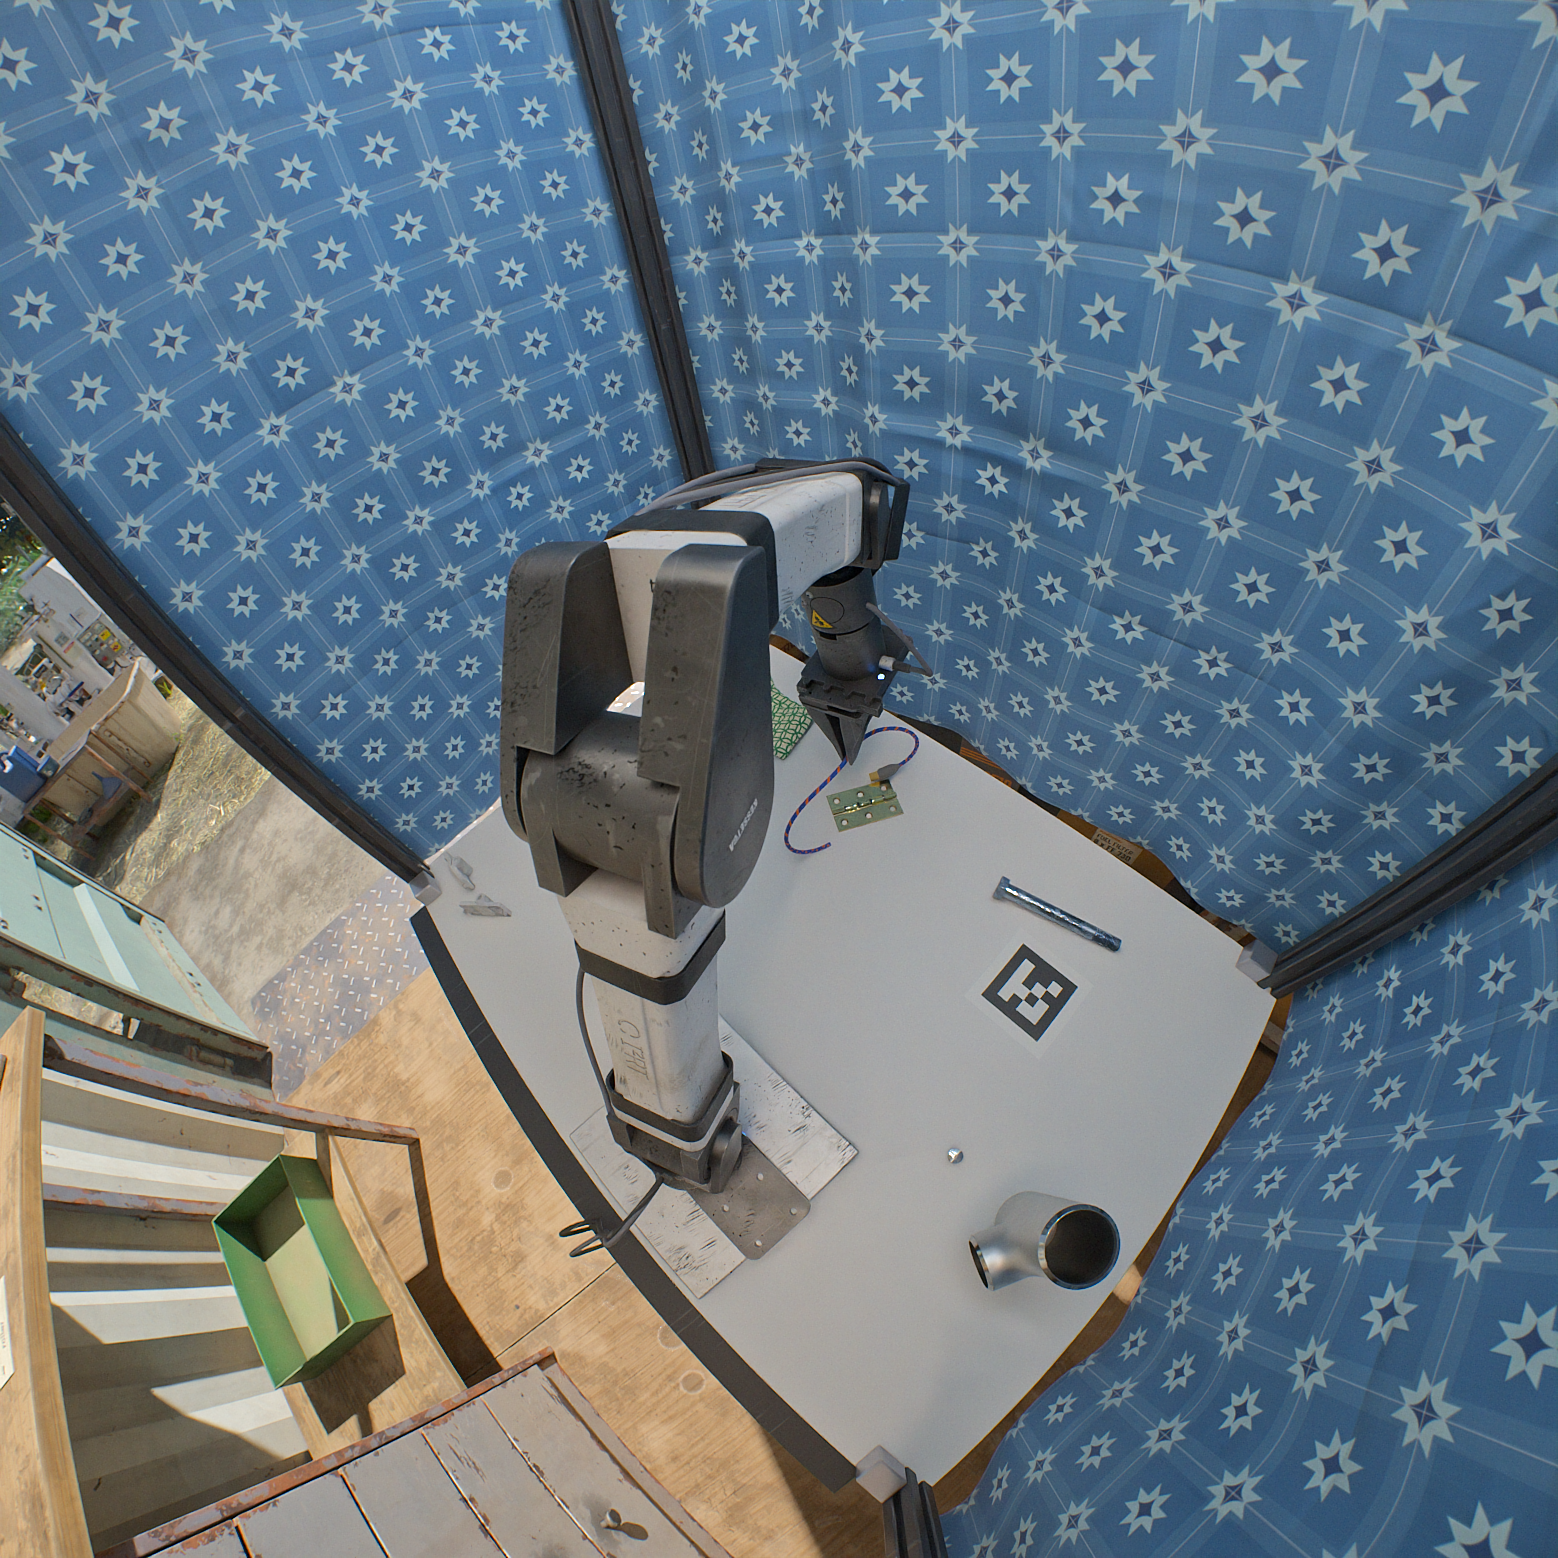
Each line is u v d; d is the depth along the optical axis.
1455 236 0.086
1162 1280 0.278
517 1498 0.413
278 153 0.189
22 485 0.178
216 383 0.269
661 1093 0.271
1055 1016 0.452
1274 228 0.141
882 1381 0.296
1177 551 0.311
